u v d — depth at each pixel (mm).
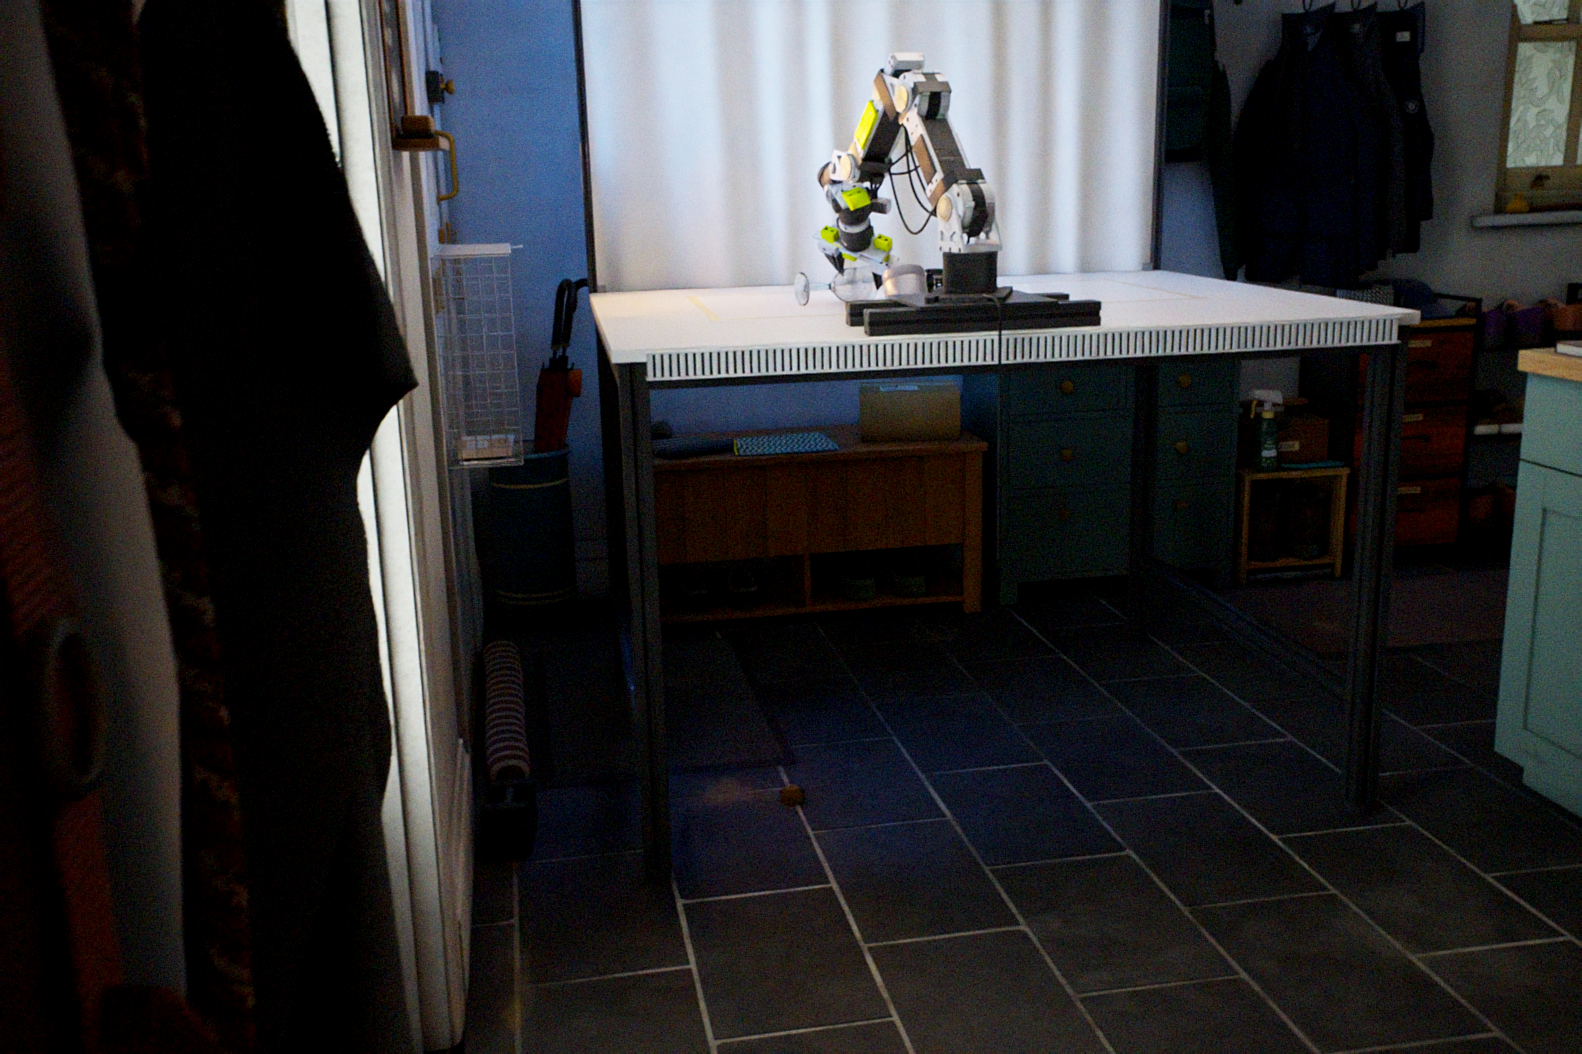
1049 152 3481
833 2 3312
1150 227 3536
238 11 490
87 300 544
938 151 2492
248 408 487
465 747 2767
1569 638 2604
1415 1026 2075
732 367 2312
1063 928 2349
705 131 3325
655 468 3722
